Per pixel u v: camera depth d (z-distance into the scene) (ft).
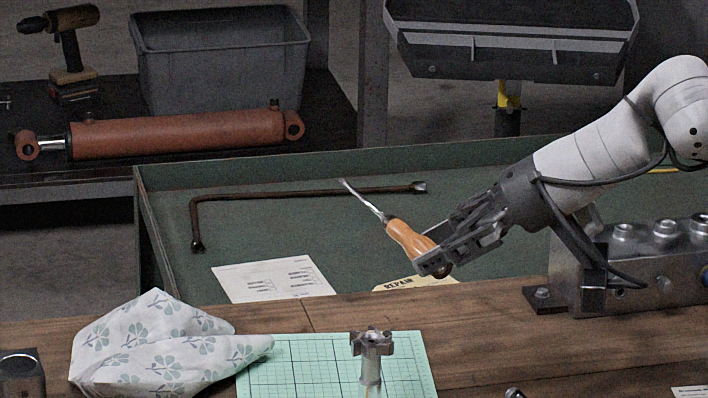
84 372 6.467
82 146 14.104
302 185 9.113
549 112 17.127
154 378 6.358
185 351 6.492
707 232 7.306
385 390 6.611
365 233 8.613
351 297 7.307
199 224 8.676
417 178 9.212
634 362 6.829
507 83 11.283
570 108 17.229
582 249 6.124
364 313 7.182
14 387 6.303
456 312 7.198
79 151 14.114
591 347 6.938
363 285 8.118
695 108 6.001
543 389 6.643
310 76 16.049
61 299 13.513
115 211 14.966
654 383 6.681
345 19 19.511
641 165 6.143
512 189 6.237
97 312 13.337
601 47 11.709
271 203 8.910
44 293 13.595
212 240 8.518
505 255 8.412
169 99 14.920
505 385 6.669
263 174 9.109
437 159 9.291
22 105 15.319
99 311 13.353
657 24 15.042
